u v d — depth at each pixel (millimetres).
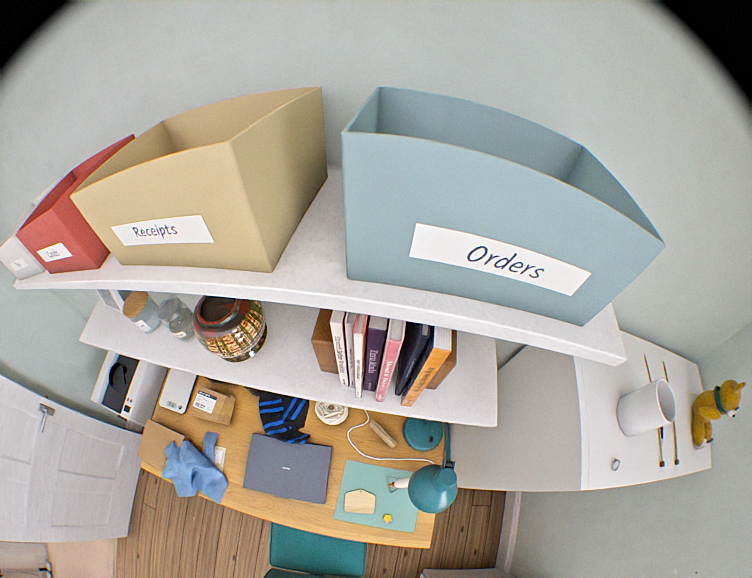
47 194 189
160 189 134
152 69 125
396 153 110
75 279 228
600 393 355
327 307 221
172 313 468
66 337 908
